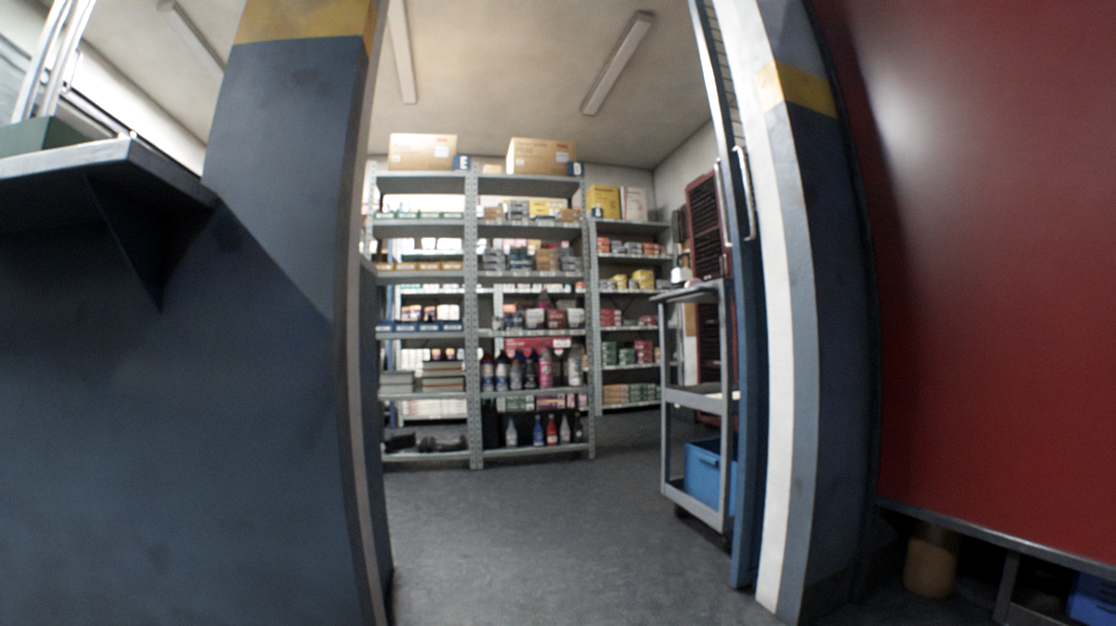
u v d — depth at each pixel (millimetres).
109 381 426
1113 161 272
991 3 385
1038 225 396
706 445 1431
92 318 424
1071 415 346
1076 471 328
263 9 510
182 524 440
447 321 2264
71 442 398
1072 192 336
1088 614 296
